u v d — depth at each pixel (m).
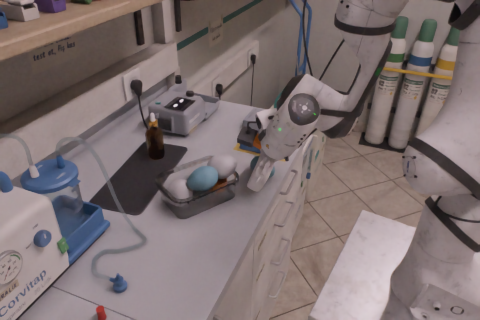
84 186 1.079
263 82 2.845
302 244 2.158
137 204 1.016
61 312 0.756
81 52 1.150
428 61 2.601
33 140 0.978
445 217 0.720
